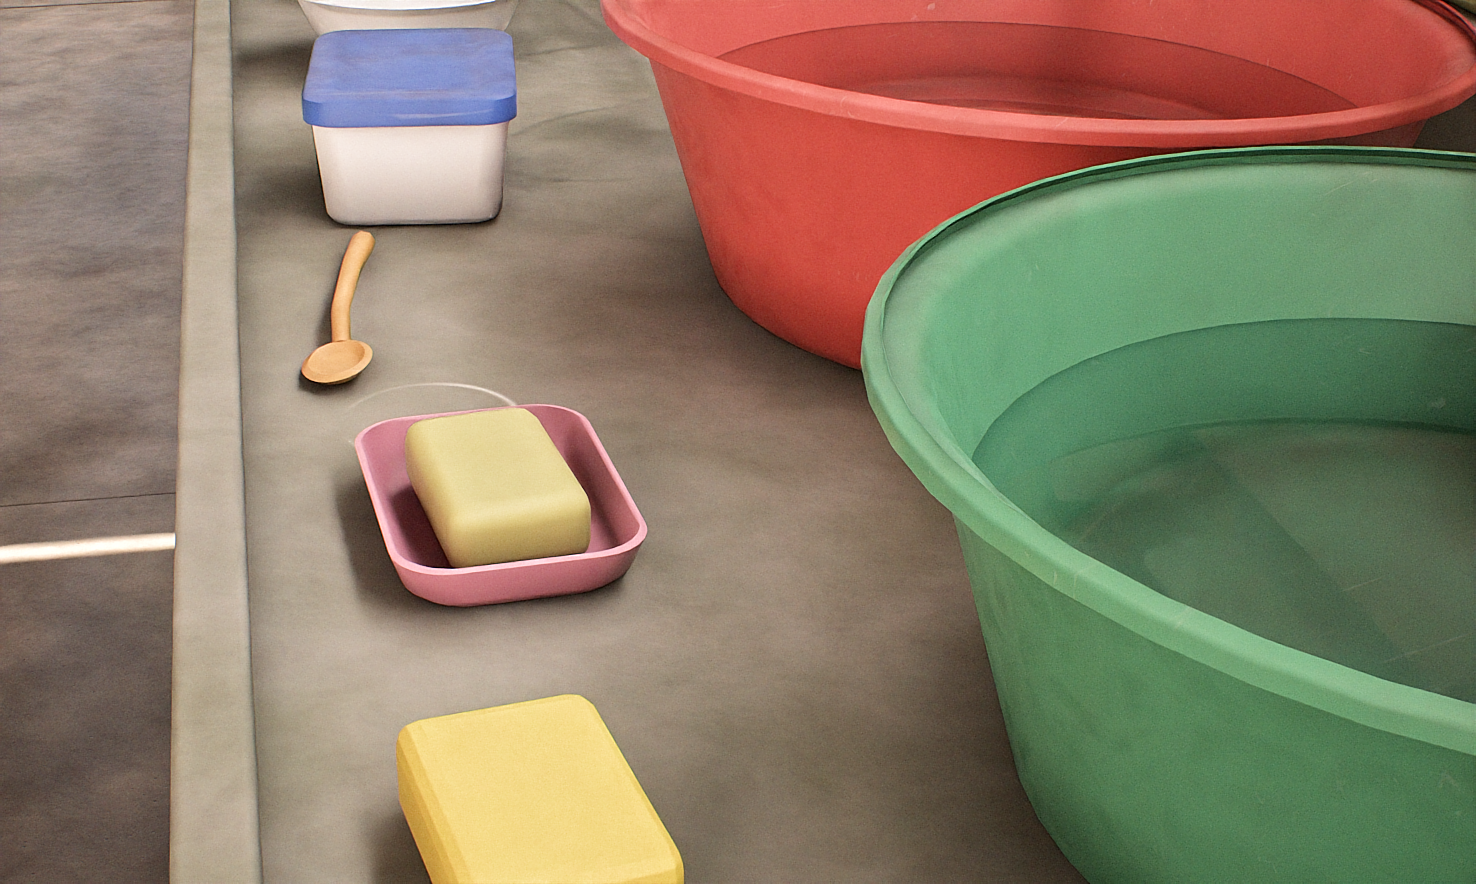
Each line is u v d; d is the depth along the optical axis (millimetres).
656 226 1040
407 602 701
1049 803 563
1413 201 715
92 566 2231
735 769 618
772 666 670
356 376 867
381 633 683
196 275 932
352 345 877
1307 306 721
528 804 544
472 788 549
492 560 704
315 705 643
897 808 601
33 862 1761
